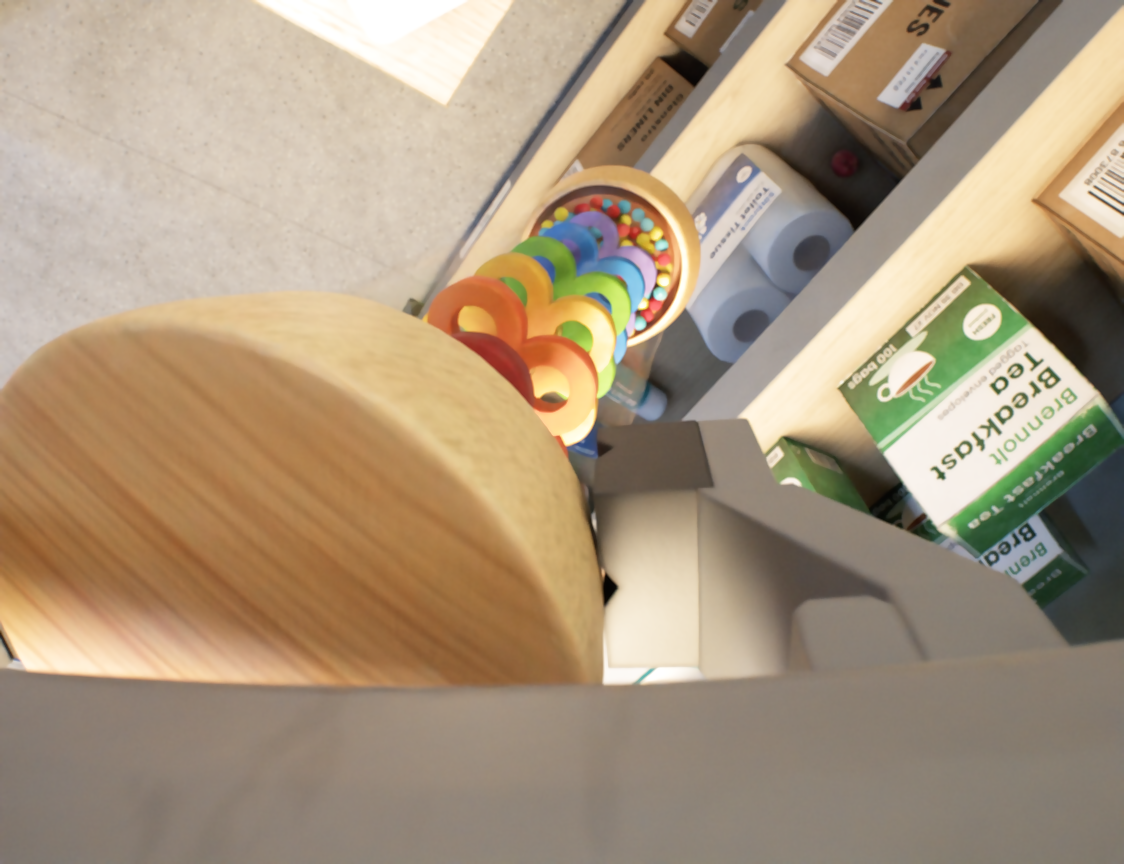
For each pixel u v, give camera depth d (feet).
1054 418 1.426
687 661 0.206
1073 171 1.550
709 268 2.624
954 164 1.594
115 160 3.931
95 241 4.232
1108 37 1.365
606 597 0.204
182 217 4.272
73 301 4.465
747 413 1.954
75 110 3.680
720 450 0.203
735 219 2.574
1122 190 1.431
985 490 1.501
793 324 1.888
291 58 3.789
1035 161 1.560
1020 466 1.464
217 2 3.494
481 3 1.441
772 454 2.047
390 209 4.542
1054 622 2.249
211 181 4.164
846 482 2.049
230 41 3.649
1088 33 1.369
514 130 4.346
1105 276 1.735
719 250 2.603
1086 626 2.154
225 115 3.919
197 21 3.535
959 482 1.559
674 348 3.434
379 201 4.491
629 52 3.680
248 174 4.189
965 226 1.658
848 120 2.435
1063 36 1.422
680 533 0.189
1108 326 1.994
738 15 3.035
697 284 2.661
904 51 2.061
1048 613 2.277
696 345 3.445
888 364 1.834
